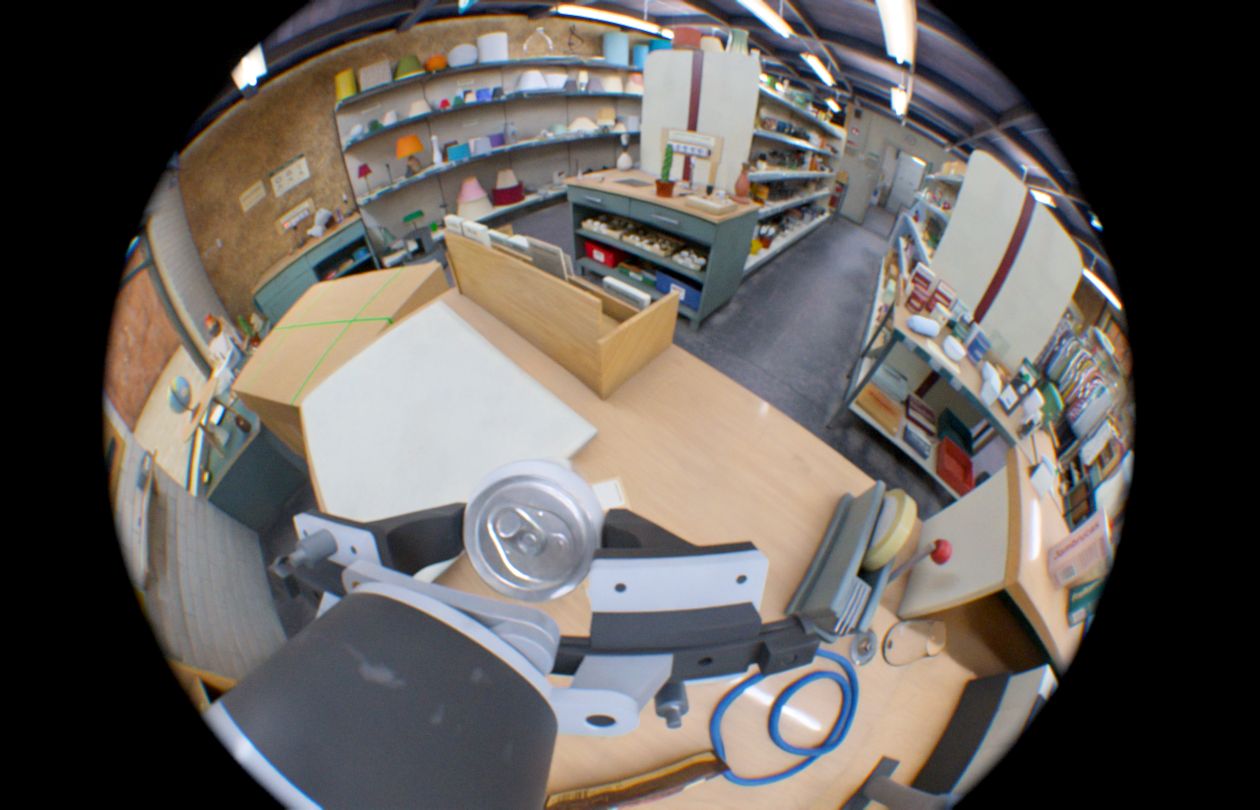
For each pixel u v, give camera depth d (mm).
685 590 67
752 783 151
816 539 338
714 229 1361
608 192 1616
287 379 613
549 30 1879
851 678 216
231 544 679
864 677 217
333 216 1979
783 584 308
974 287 856
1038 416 492
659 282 1953
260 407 649
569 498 127
